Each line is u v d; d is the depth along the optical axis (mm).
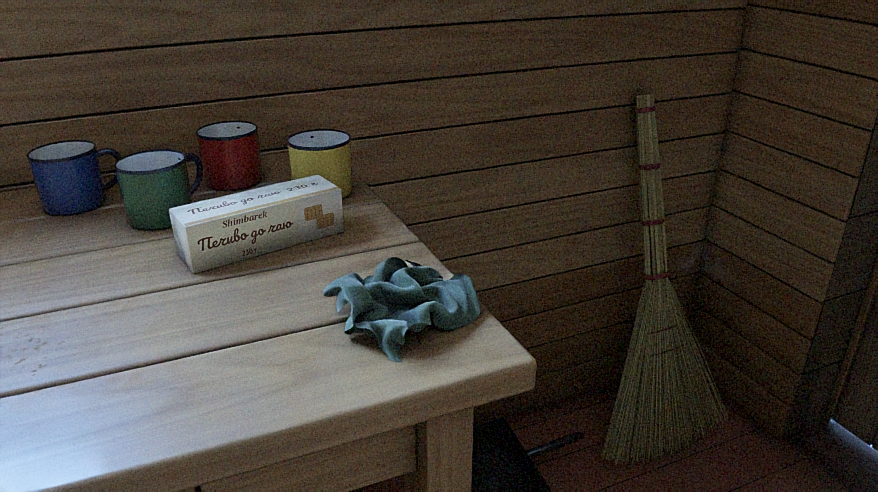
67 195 873
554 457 1504
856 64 1207
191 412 532
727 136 1525
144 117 1021
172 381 568
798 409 1520
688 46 1385
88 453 490
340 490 647
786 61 1344
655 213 1397
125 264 761
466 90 1223
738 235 1549
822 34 1258
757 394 1580
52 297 694
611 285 1584
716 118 1500
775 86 1380
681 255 1641
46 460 482
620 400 1455
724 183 1560
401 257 774
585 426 1595
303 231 802
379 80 1149
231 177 953
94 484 468
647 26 1323
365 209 901
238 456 508
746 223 1521
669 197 1542
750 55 1423
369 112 1165
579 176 1410
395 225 854
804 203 1368
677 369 1475
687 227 1608
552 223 1433
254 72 1060
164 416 528
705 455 1503
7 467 475
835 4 1221
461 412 633
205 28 1004
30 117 957
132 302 685
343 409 537
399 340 598
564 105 1321
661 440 1476
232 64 1041
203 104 1050
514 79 1253
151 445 498
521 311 1502
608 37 1297
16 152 968
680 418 1498
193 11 987
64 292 703
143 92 1006
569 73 1295
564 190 1409
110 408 536
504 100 1263
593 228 1487
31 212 898
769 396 1546
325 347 614
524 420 1616
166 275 737
